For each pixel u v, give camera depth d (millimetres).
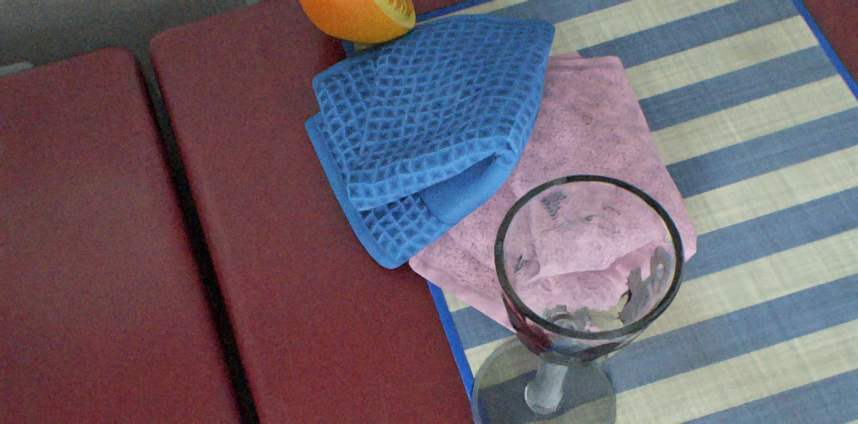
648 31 485
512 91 401
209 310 441
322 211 453
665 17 489
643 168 403
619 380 401
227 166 468
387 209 430
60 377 421
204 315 435
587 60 459
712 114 460
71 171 471
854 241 424
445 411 403
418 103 433
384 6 454
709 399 395
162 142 490
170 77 496
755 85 466
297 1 514
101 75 498
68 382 419
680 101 464
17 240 454
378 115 438
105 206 461
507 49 435
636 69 475
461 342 413
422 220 413
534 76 412
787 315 410
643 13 491
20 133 483
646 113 462
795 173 442
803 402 392
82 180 468
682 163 448
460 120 403
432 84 435
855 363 398
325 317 427
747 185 441
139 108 489
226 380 422
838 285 415
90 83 496
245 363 424
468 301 408
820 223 429
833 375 397
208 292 451
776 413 390
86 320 433
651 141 427
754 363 401
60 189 466
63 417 412
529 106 399
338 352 418
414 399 406
